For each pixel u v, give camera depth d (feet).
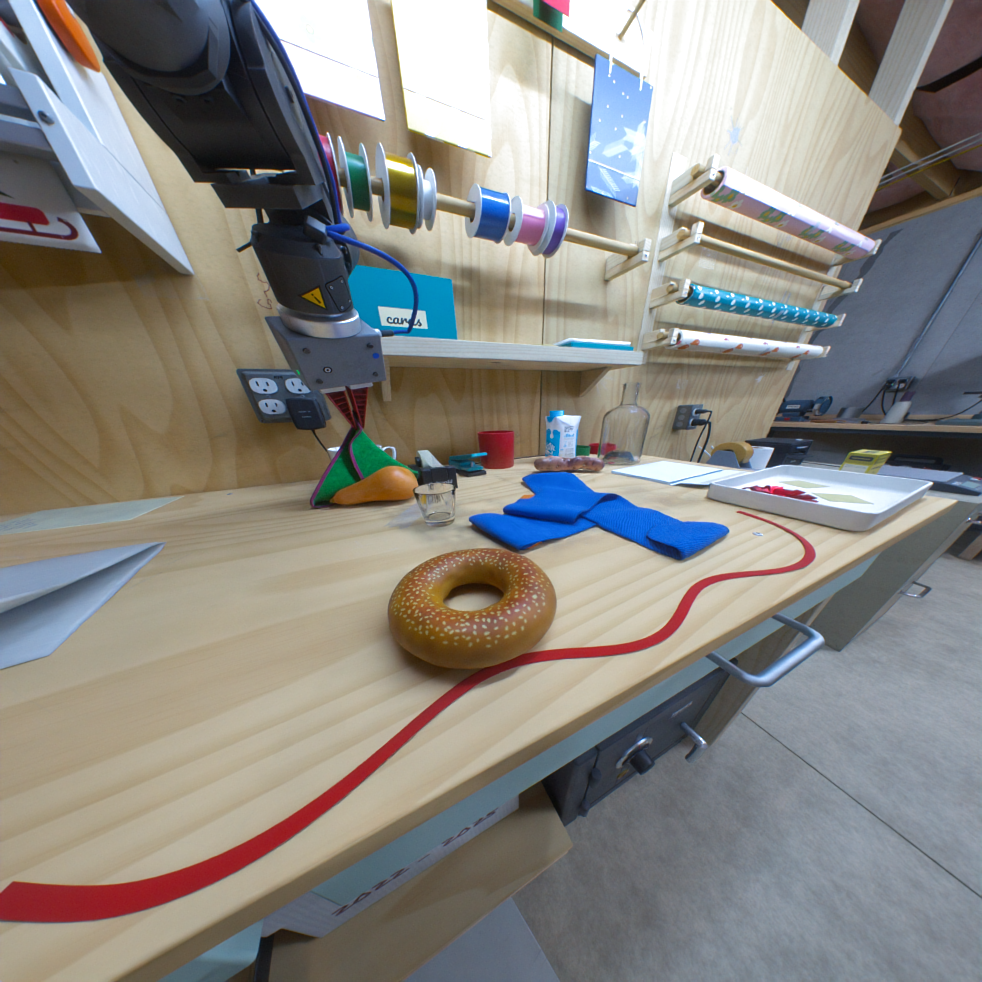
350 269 0.803
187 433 1.504
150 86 0.410
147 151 1.100
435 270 1.637
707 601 0.599
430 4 1.144
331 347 0.843
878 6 2.791
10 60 0.773
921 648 3.085
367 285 1.280
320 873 0.277
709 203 2.153
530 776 0.573
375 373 0.996
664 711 1.560
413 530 1.007
